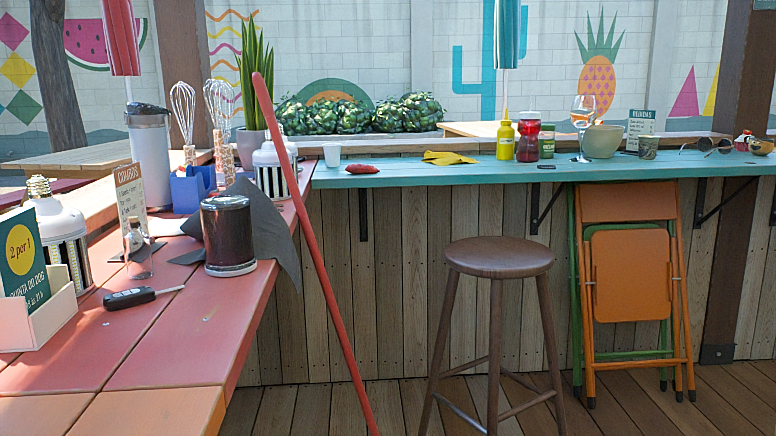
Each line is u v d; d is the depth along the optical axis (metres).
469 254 1.642
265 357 2.281
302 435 2.005
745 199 2.237
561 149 2.143
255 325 0.772
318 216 2.144
